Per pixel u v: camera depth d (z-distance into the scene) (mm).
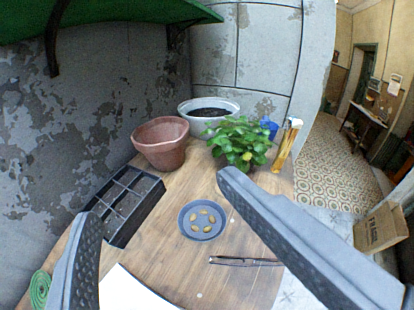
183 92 619
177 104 606
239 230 253
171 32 391
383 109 1077
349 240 706
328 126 2436
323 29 254
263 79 521
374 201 922
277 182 347
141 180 309
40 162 154
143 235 239
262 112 625
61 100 176
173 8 205
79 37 140
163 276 176
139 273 174
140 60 338
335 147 1828
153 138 403
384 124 1041
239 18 372
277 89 524
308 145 1868
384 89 948
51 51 97
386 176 1162
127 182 305
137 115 412
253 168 391
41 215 145
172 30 389
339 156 1645
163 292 150
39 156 151
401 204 372
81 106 229
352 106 1722
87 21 121
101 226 58
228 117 324
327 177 1351
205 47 511
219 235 228
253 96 591
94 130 283
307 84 438
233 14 366
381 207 509
